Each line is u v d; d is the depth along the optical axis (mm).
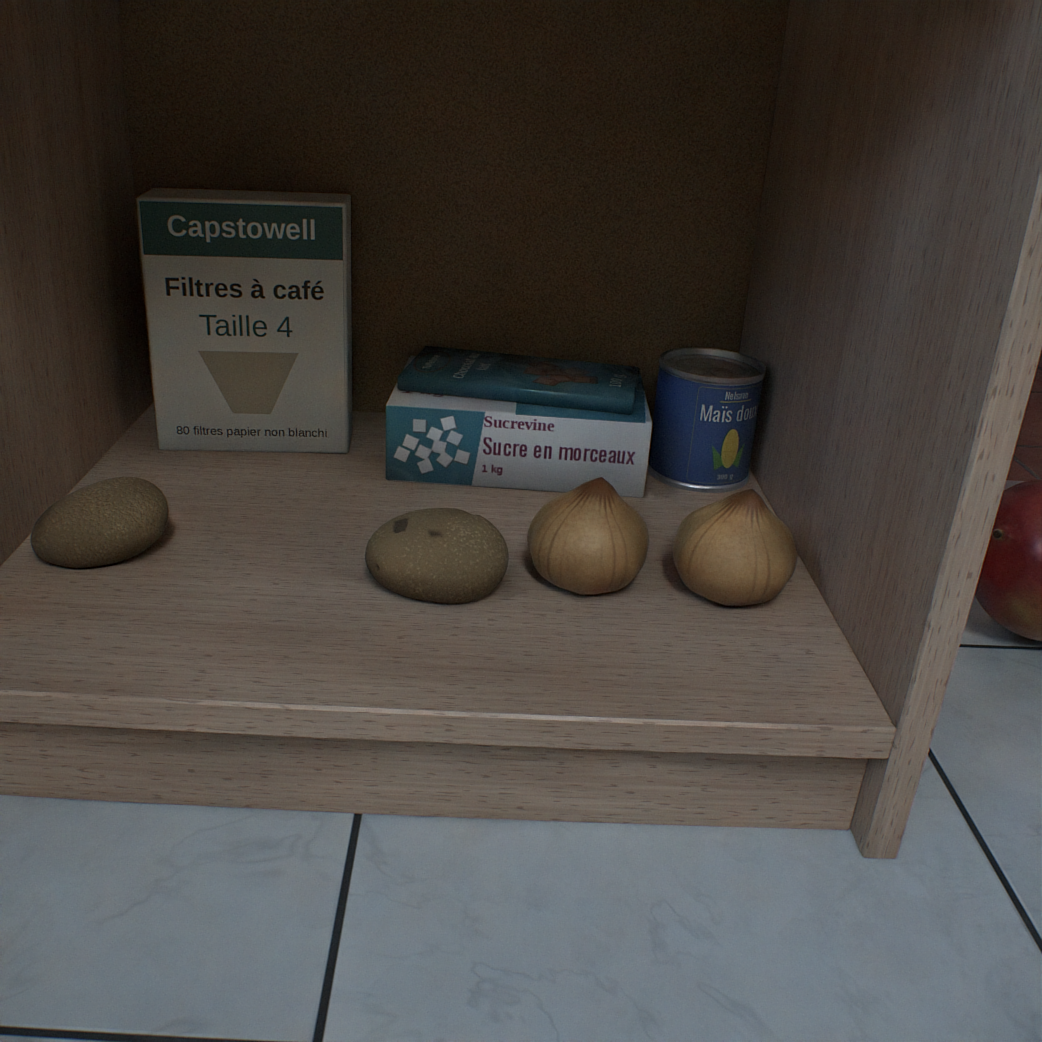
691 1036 404
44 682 463
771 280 712
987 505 416
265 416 713
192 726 463
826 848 505
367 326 786
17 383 571
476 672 490
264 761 496
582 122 722
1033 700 633
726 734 465
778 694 486
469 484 688
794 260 659
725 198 745
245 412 711
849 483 544
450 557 530
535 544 552
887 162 506
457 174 738
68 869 466
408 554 530
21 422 578
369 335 789
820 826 515
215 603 535
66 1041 385
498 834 504
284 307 681
